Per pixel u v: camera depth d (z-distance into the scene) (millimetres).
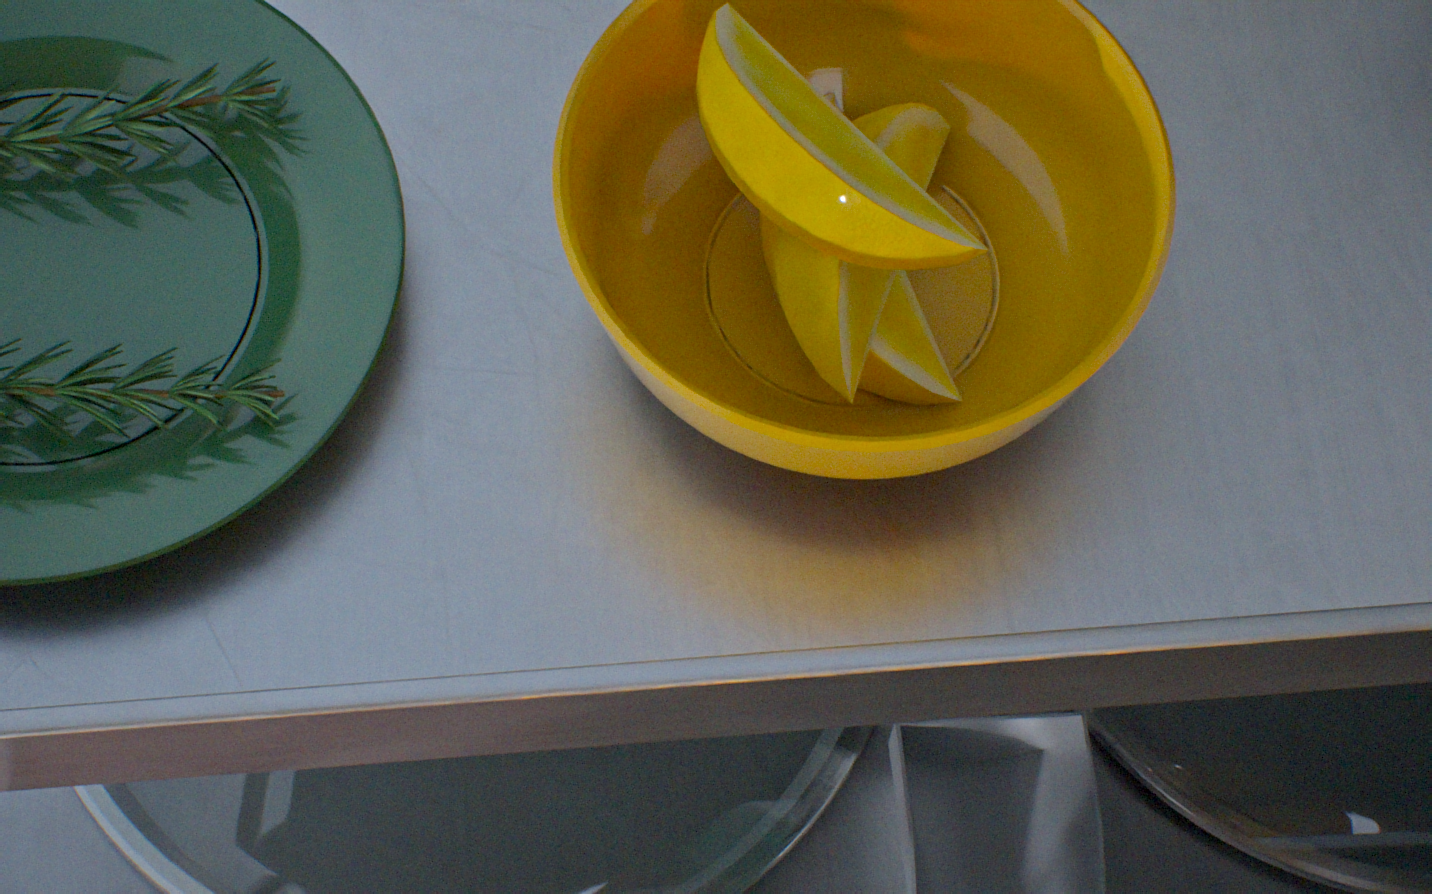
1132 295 589
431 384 630
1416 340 641
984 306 635
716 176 644
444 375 631
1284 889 967
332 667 600
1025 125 642
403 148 657
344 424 625
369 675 599
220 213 641
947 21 640
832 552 614
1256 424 630
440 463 621
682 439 625
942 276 638
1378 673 603
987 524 618
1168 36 676
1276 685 604
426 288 641
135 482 603
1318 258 650
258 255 636
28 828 966
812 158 583
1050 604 610
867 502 620
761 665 575
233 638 602
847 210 585
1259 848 960
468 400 628
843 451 570
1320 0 681
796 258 603
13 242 636
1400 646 591
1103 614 609
